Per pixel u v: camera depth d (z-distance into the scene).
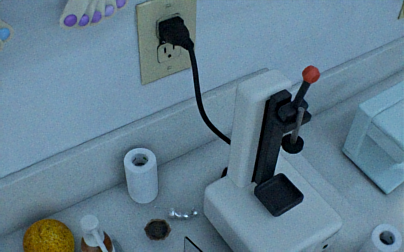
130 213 0.639
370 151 0.810
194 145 0.720
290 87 0.493
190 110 0.658
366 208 0.738
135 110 0.620
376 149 0.814
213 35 0.611
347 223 0.636
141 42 0.542
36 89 0.501
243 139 0.519
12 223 0.591
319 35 0.753
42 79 0.497
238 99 0.493
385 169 0.781
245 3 0.605
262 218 0.557
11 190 0.551
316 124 0.874
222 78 0.682
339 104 0.917
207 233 0.621
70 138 0.582
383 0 0.801
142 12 0.513
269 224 0.551
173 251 0.600
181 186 0.676
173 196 0.663
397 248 0.522
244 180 0.571
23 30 0.442
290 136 0.493
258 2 0.618
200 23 0.583
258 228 0.547
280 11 0.656
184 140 0.696
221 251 0.602
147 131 0.634
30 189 0.571
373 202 0.747
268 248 0.527
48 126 0.547
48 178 0.578
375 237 0.534
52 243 0.559
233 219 0.557
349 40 0.820
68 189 0.615
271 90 0.480
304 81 0.424
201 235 0.619
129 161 0.610
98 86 0.554
